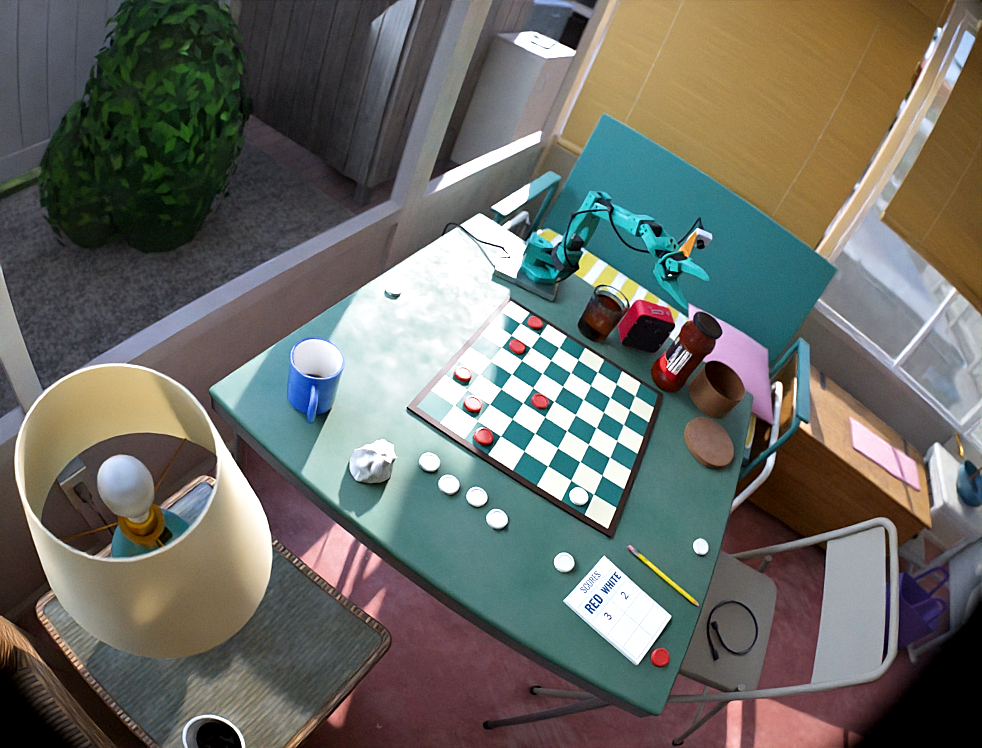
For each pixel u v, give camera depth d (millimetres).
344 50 2200
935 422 1794
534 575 708
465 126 2882
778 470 1696
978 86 1158
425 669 1123
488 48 2606
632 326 1145
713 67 1764
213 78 1554
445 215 1866
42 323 1456
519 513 785
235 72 1652
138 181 1561
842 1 1371
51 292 1560
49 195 1493
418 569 669
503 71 2628
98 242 1771
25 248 1642
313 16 2205
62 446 475
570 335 1144
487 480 816
